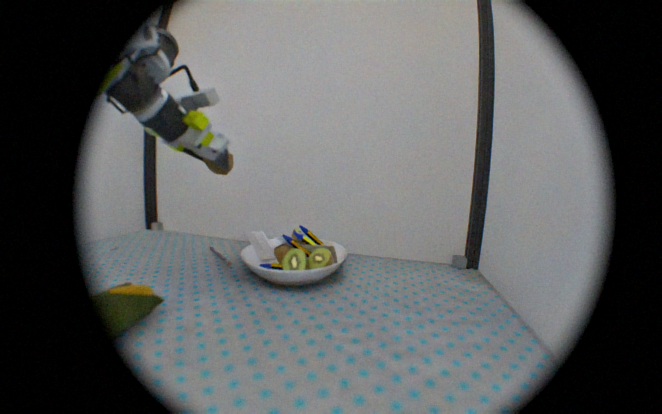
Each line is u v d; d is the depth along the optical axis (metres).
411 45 0.574
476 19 0.533
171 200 0.773
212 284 0.430
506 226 0.443
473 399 0.205
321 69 0.626
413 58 0.577
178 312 0.327
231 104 0.690
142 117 0.290
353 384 0.230
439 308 0.389
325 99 0.633
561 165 0.287
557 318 0.262
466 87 0.560
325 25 0.611
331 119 0.635
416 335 0.316
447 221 0.603
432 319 0.355
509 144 0.447
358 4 0.587
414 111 0.591
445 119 0.578
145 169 0.750
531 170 0.364
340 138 0.636
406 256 0.633
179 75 0.720
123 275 0.416
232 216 0.727
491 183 0.531
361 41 0.598
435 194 0.602
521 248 0.380
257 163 0.692
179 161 0.750
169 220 0.784
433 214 0.608
